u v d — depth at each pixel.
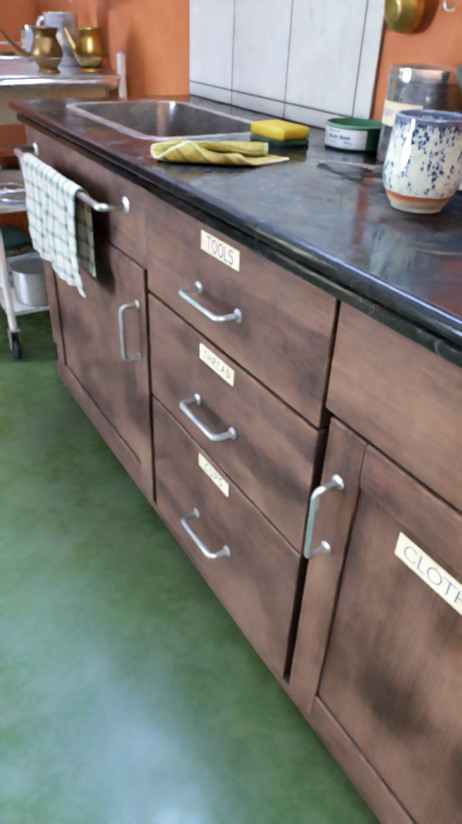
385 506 0.599
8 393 1.745
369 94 1.005
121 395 1.251
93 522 1.328
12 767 0.897
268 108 1.240
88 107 1.282
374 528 0.634
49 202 1.123
